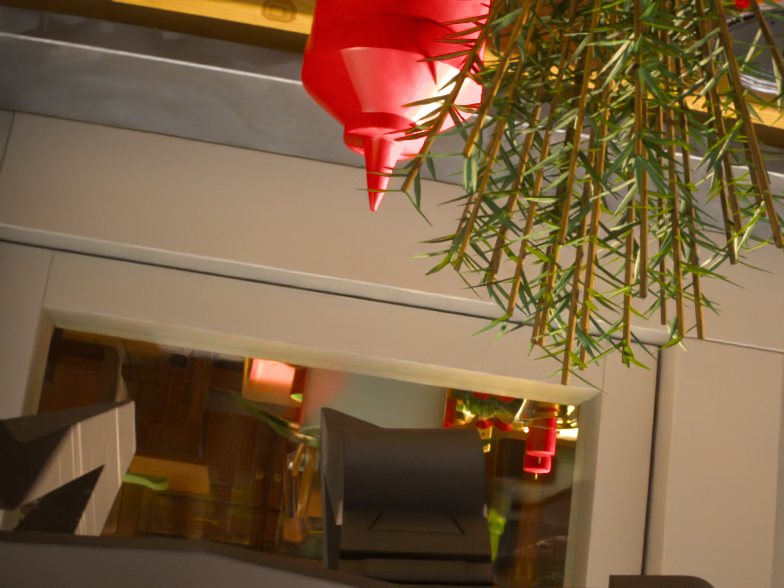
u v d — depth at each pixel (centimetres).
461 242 44.1
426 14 51.4
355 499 16.5
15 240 78.8
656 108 49.2
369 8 51.2
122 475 23.1
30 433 19.1
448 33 51.7
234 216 79.7
